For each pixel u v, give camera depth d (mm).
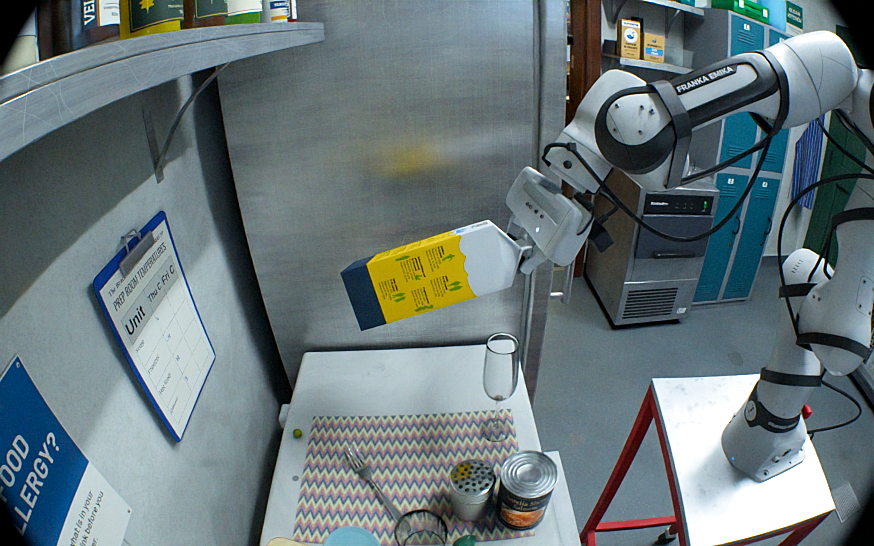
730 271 2275
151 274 585
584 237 549
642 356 2139
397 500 681
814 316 446
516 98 740
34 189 329
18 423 271
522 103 745
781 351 540
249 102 717
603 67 2090
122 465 466
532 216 622
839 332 388
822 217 2343
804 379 498
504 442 778
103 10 154
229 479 810
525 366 1087
